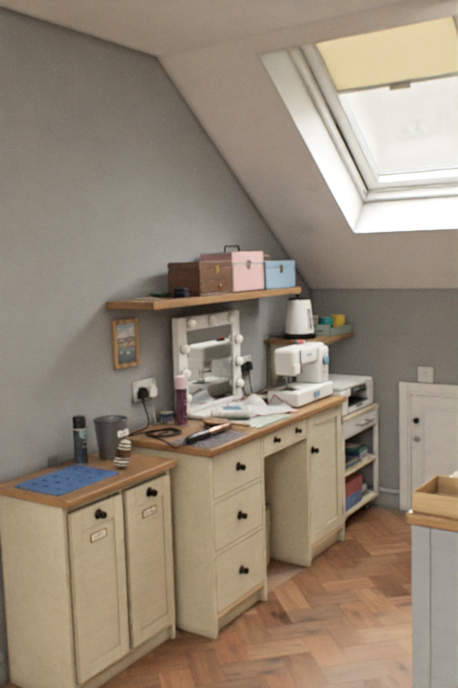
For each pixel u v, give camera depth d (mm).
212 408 3347
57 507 2454
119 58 3082
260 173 3747
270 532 3714
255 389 4070
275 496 3674
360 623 3047
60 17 2713
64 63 2831
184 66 3273
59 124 2822
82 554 2502
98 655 2591
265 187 3832
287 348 3643
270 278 3714
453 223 3651
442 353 4151
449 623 1726
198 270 3208
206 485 2894
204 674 2709
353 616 3108
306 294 4520
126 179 3145
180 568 3012
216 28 2901
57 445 2874
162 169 3340
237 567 3071
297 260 4325
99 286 3034
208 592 2947
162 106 3324
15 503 2568
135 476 2690
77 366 2948
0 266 2619
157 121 3299
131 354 3199
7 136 2623
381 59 3241
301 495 3593
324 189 3698
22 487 2573
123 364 3151
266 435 3227
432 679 1765
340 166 3756
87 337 2988
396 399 4328
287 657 2806
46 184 2780
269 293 3662
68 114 2858
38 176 2746
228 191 3782
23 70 2670
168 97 3356
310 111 3471
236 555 3061
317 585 3411
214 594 2938
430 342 4181
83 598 2514
